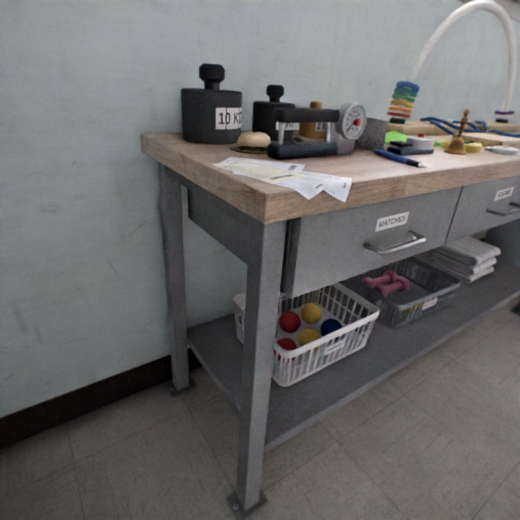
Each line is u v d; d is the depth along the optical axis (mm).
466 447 957
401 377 1177
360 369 927
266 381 624
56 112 672
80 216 772
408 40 1123
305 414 790
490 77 1478
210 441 929
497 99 1582
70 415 954
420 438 973
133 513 767
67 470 841
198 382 1109
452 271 1411
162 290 970
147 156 803
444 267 1438
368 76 1087
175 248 866
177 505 786
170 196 804
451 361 1262
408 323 1123
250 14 806
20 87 627
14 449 880
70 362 898
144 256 898
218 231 715
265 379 620
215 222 719
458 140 766
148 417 984
